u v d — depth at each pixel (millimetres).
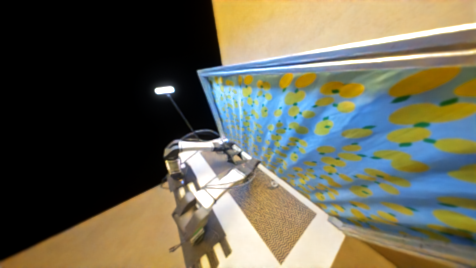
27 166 605
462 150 151
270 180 680
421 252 247
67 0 380
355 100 207
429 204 217
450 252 206
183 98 844
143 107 731
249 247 428
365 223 380
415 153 188
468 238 203
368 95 188
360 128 224
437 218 216
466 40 96
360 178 289
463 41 98
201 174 758
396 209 271
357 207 362
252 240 446
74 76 493
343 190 370
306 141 360
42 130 547
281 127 405
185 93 826
